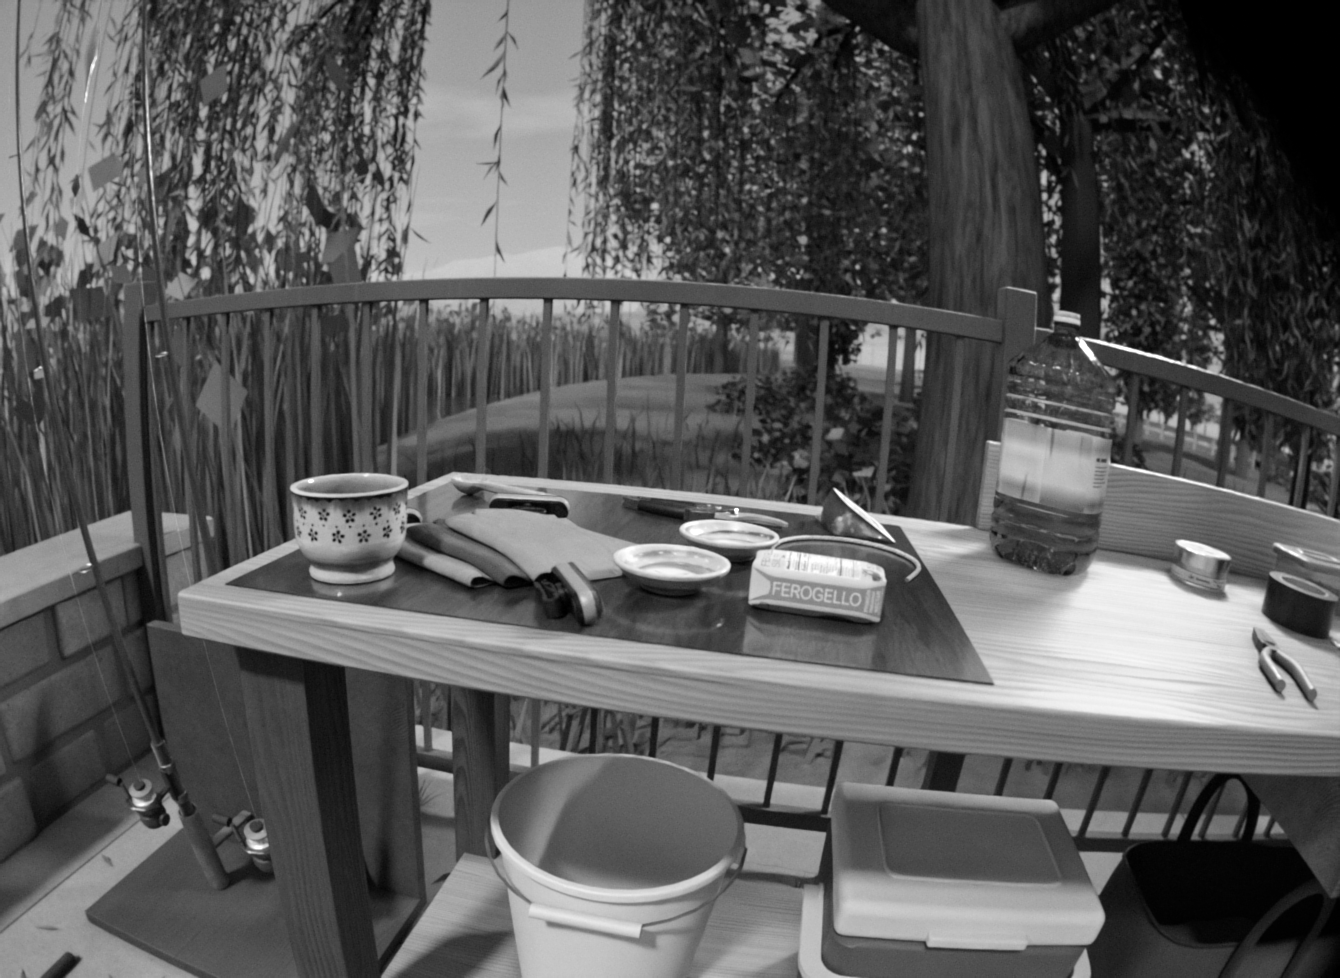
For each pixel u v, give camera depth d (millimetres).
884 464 1245
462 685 547
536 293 1312
